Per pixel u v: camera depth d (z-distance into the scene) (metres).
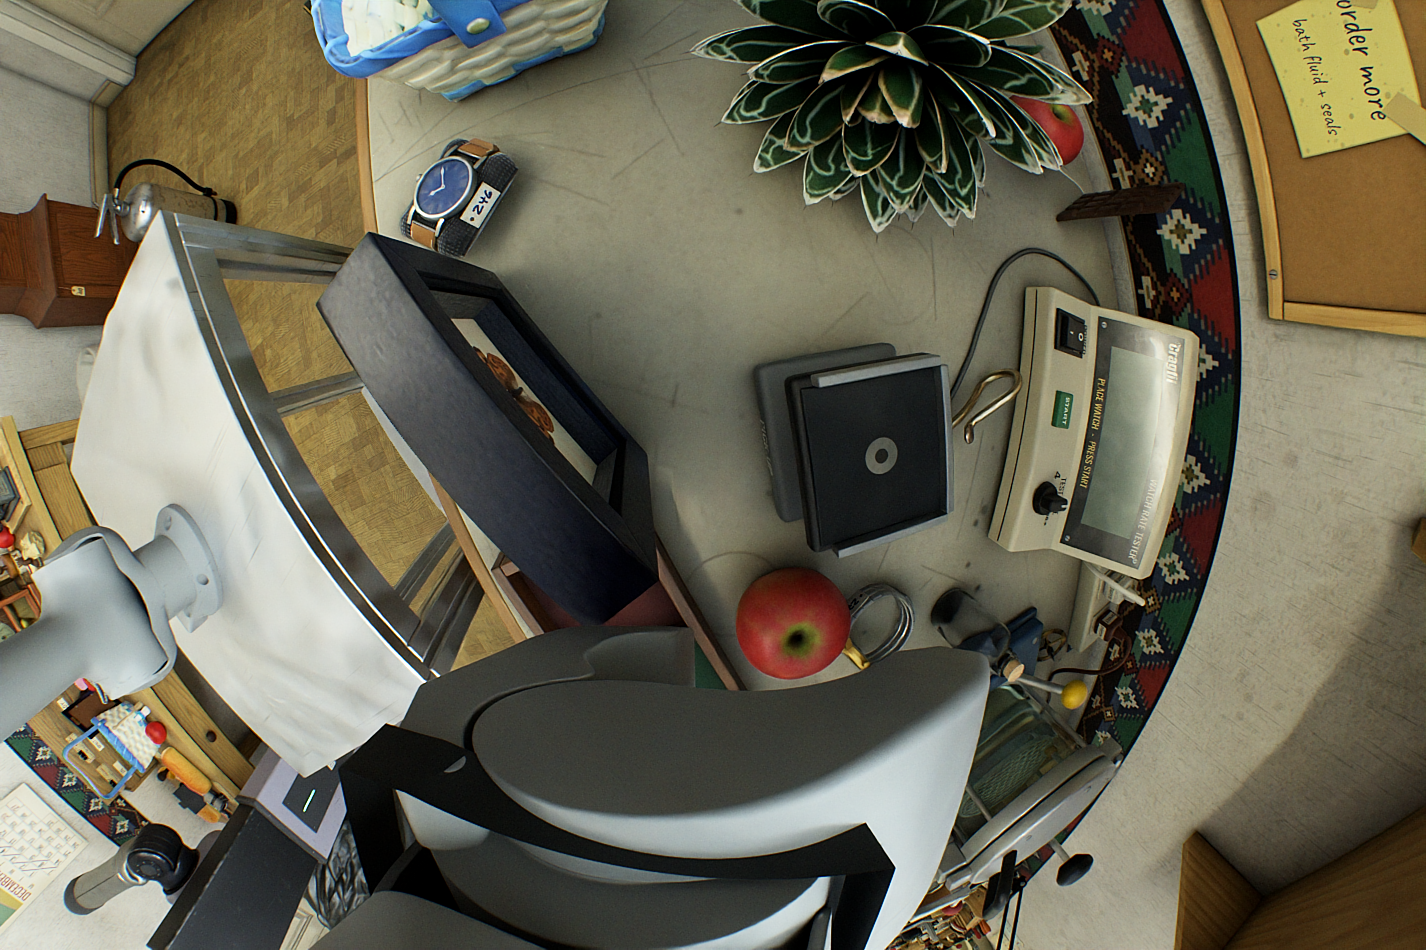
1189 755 0.238
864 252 0.260
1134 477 0.243
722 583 0.298
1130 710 0.364
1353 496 0.087
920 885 0.060
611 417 0.248
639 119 0.214
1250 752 0.152
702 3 0.191
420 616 0.306
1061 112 0.194
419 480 0.824
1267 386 0.159
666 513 0.278
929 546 0.324
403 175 0.189
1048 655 0.380
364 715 0.237
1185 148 0.154
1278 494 0.160
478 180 0.180
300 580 0.202
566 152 0.211
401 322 0.100
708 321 0.255
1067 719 0.506
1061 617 0.401
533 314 0.235
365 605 0.228
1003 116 0.124
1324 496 0.113
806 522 0.231
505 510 0.120
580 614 0.133
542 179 0.213
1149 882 0.230
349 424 0.967
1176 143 0.160
